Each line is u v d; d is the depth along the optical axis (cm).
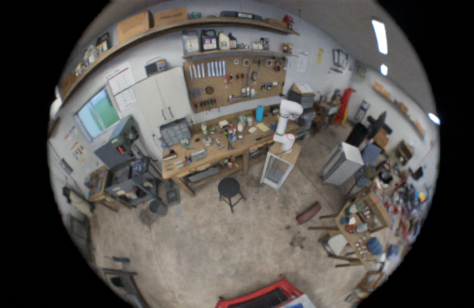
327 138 299.1
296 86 190.6
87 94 39.0
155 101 97.2
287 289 60.0
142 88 79.8
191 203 175.4
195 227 146.1
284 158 132.4
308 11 67.4
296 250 117.2
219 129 176.6
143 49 64.4
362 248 48.1
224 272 96.5
